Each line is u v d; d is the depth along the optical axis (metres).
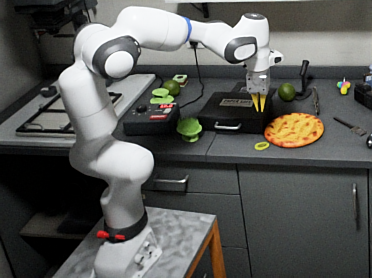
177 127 1.852
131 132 1.889
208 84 2.256
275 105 2.039
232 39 1.488
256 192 1.813
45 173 2.393
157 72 2.350
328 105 2.010
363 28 2.121
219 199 1.854
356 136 1.795
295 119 1.906
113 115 1.313
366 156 1.682
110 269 1.386
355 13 2.101
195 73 2.319
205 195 1.857
